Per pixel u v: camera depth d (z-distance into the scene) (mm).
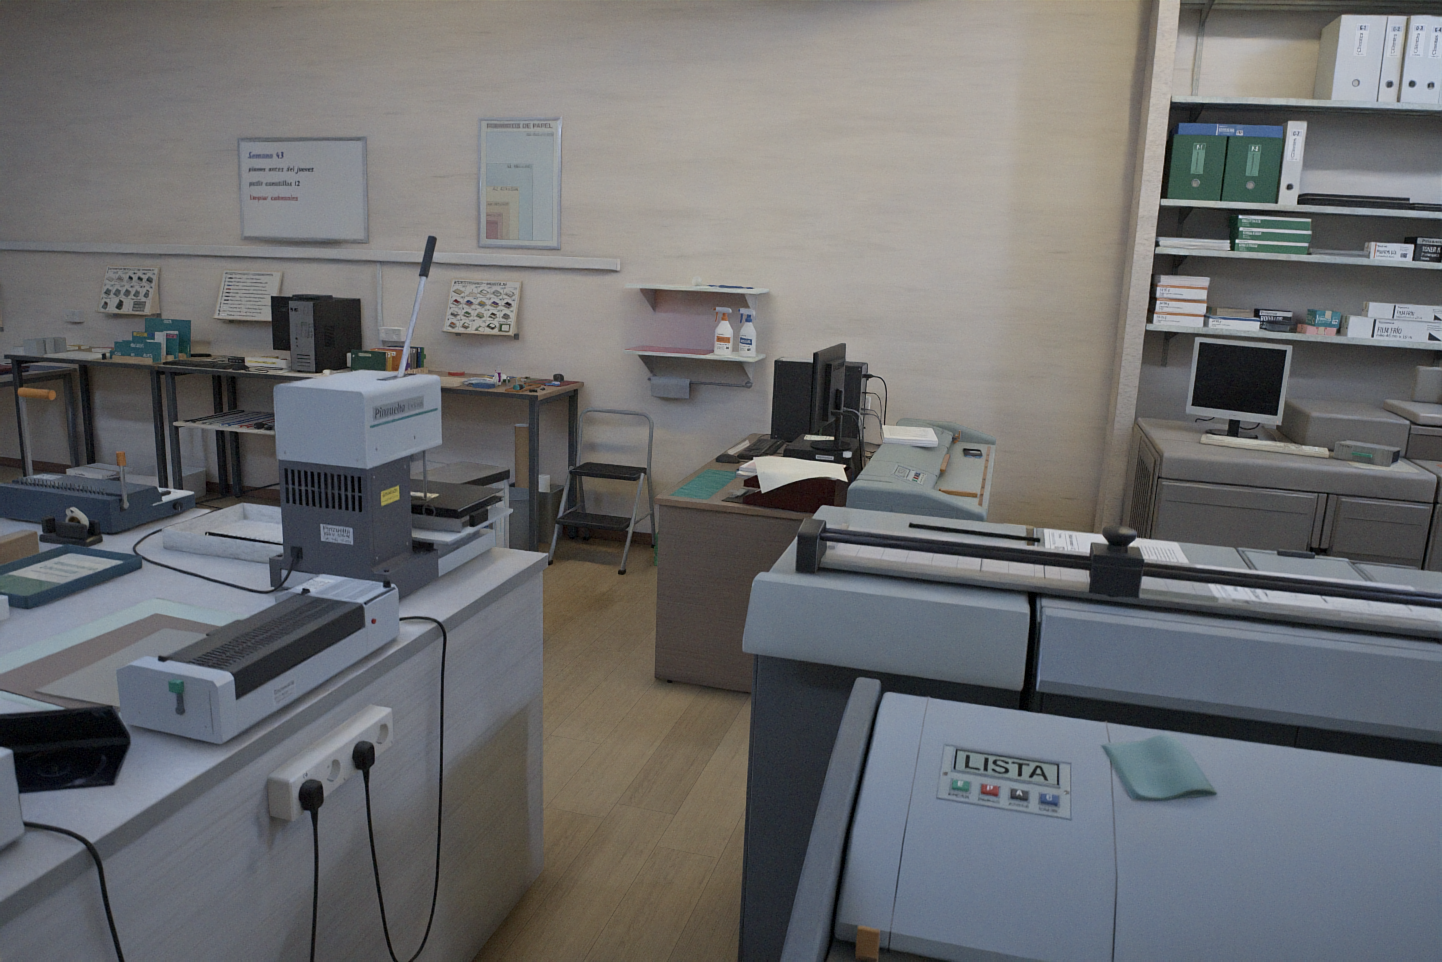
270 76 6045
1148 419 4685
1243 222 4505
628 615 4834
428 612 2207
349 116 5954
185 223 6419
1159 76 4445
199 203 6360
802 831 2069
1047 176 4989
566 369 5896
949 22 4968
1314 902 1248
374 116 5910
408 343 2379
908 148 5142
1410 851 1306
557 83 5572
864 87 5140
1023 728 1560
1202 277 4610
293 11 5919
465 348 6047
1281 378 4147
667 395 5662
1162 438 4191
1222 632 1755
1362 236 4656
